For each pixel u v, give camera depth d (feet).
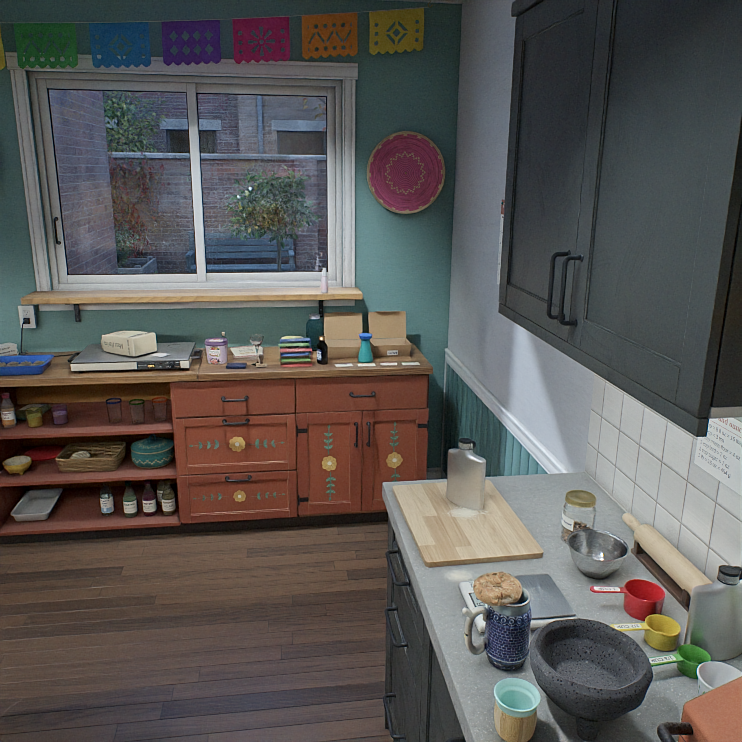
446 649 4.488
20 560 10.813
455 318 12.251
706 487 5.137
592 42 4.493
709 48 3.343
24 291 11.542
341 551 11.167
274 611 9.633
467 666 4.336
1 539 11.236
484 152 10.330
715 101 3.310
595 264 4.588
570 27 4.865
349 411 11.269
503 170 9.511
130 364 10.659
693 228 3.510
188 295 11.307
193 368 10.955
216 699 8.026
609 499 6.571
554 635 4.122
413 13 10.712
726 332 3.373
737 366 3.432
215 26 10.382
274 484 11.441
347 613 9.607
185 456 11.063
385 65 11.379
